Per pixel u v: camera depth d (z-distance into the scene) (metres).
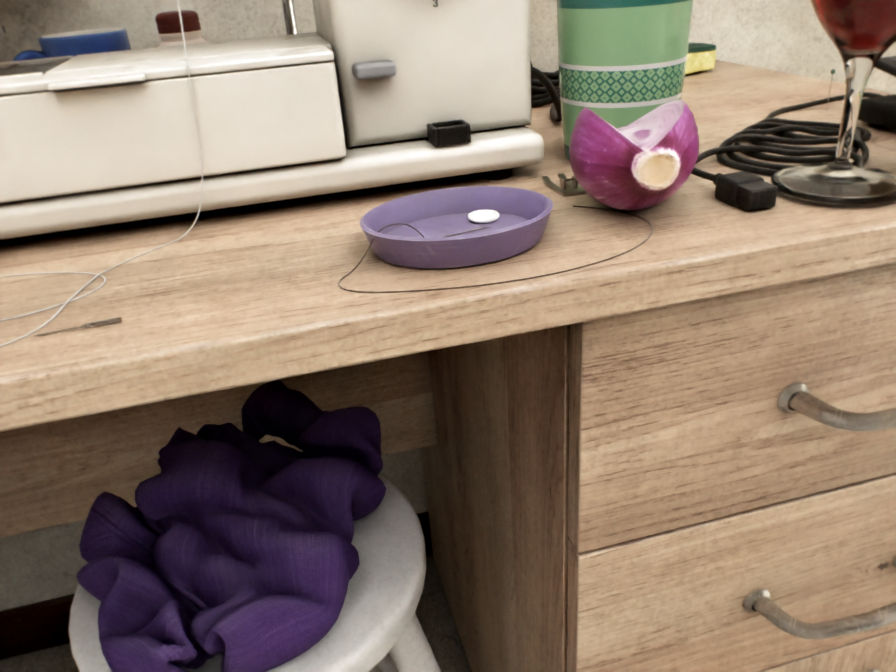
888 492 0.512
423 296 0.339
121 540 0.577
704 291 0.368
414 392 0.873
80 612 0.576
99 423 0.786
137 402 0.315
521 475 0.552
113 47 0.691
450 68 0.471
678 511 0.464
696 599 0.509
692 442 0.441
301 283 0.363
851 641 0.584
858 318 0.431
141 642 0.458
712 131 0.581
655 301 0.363
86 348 0.315
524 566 0.594
